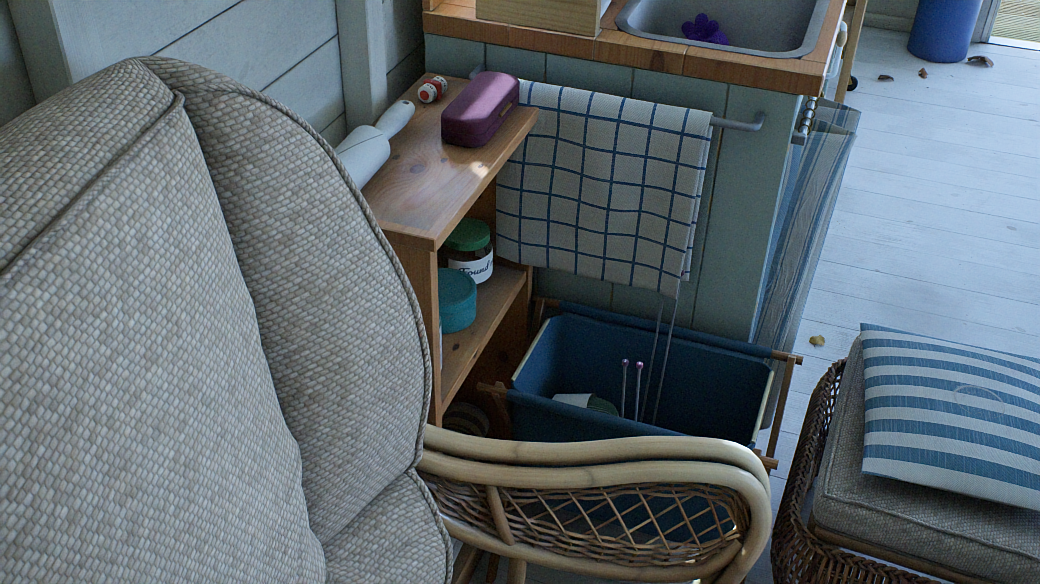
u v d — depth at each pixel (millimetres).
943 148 3015
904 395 1460
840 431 1500
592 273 1524
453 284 1472
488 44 1437
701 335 1556
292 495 812
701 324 1580
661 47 1353
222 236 762
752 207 1437
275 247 846
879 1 3762
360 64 1330
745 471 1146
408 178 1238
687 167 1373
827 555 1413
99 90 723
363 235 918
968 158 2969
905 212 2717
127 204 657
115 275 626
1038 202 2775
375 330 924
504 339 1689
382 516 1013
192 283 699
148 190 681
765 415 1834
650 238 1463
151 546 610
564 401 1573
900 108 3228
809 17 1563
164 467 636
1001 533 1342
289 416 888
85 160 651
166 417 646
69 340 576
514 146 1334
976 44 3666
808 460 1551
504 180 1483
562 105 1389
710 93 1363
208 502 675
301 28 1228
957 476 1350
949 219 2694
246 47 1126
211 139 802
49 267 581
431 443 1105
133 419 616
